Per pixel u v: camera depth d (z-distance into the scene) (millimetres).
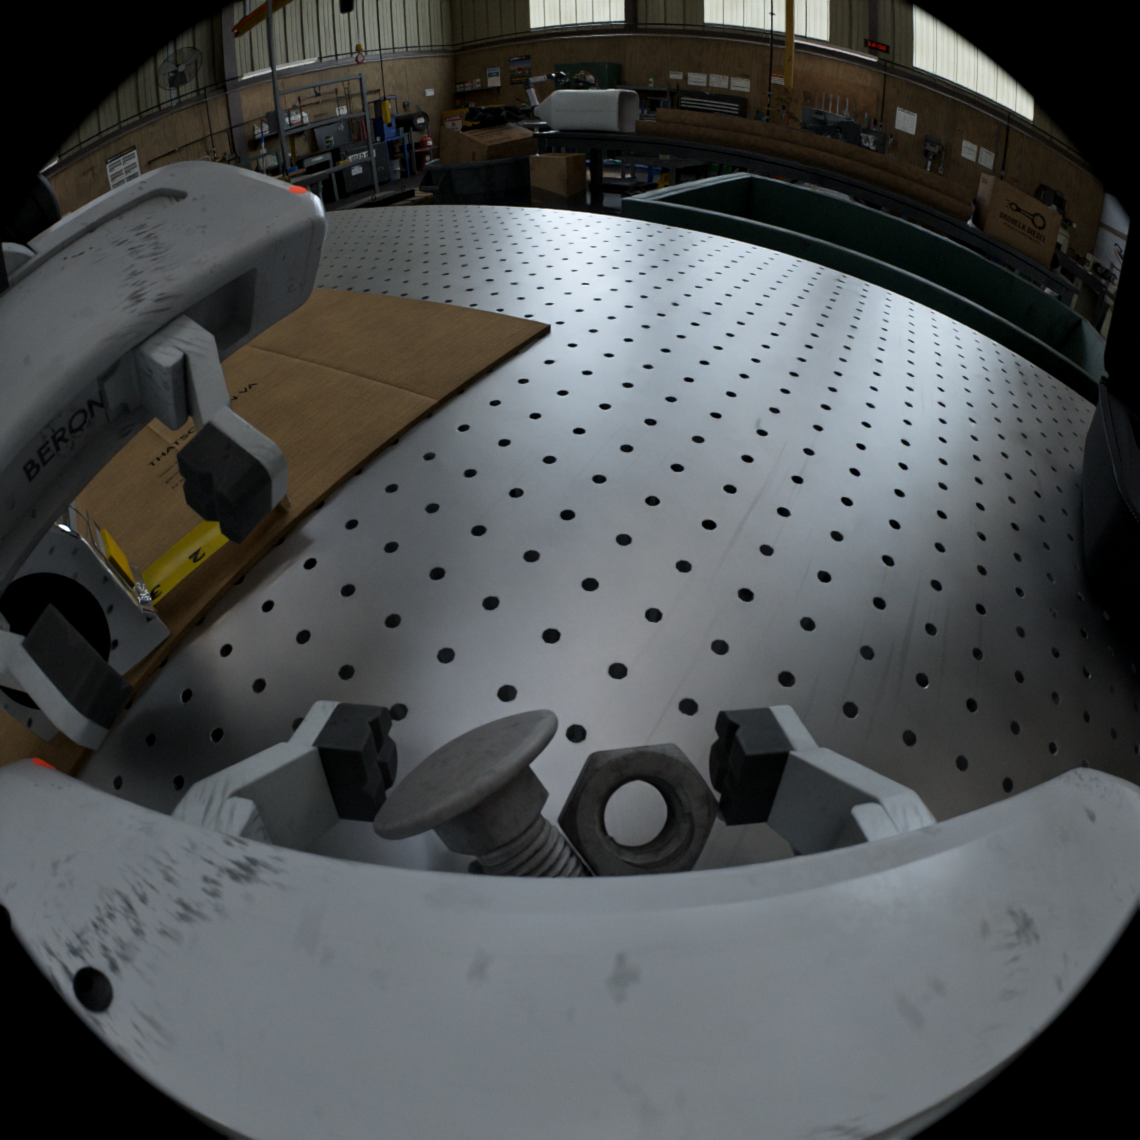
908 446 243
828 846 75
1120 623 162
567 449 237
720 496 216
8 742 128
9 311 51
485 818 77
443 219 559
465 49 5664
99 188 2829
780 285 388
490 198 1763
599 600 184
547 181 1369
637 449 236
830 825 74
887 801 65
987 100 2597
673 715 157
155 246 75
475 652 172
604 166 6014
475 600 185
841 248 469
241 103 3734
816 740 148
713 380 276
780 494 217
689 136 1227
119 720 149
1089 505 189
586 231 482
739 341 310
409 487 224
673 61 4742
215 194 90
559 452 236
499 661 170
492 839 76
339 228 604
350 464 231
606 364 287
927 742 143
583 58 5228
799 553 196
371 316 344
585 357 292
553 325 322
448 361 288
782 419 253
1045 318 644
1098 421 200
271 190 99
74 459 77
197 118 3361
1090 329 537
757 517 209
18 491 62
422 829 68
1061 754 129
